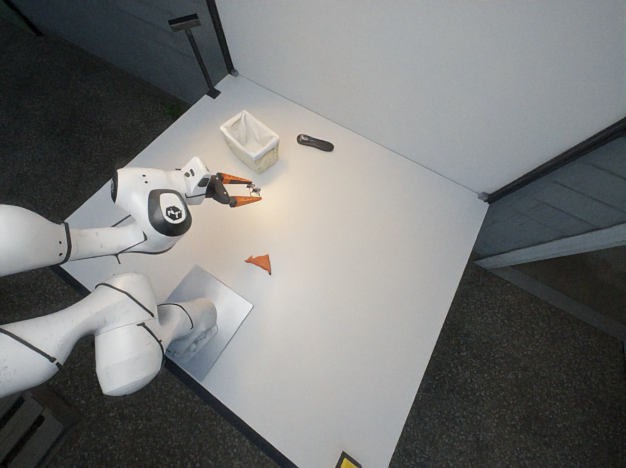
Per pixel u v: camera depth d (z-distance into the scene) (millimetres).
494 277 1594
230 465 1216
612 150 716
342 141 1074
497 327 1479
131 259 860
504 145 766
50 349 338
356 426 689
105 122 2038
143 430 1263
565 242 1071
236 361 745
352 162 1032
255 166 932
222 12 962
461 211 952
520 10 514
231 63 1174
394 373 740
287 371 738
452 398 1337
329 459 661
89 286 823
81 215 921
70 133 1988
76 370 1359
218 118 1113
